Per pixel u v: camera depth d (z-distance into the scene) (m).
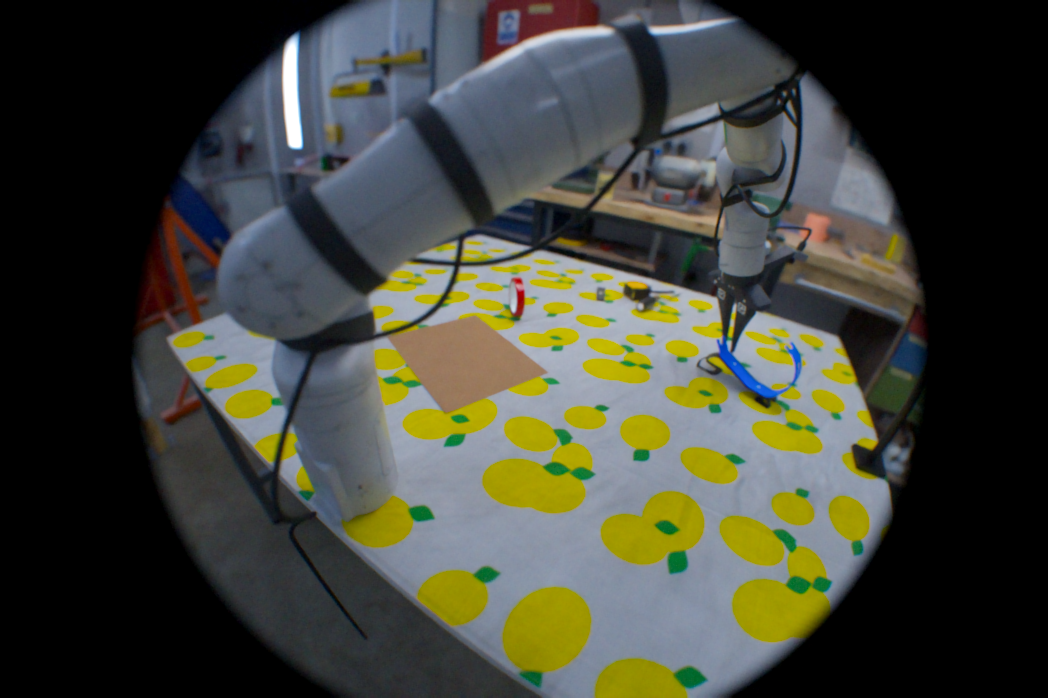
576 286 1.060
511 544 0.376
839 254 1.064
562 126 0.201
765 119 0.328
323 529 1.026
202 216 1.232
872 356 1.150
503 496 0.428
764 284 1.183
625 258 1.468
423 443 0.488
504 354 0.700
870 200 1.333
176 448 1.173
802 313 1.724
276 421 0.489
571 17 1.449
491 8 1.600
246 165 2.679
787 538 0.397
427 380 0.607
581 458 0.491
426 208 0.215
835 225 1.462
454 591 0.327
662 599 0.334
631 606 0.327
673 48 0.184
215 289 2.391
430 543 0.367
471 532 0.384
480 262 0.311
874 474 0.485
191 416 1.328
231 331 0.682
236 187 2.574
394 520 0.385
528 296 0.963
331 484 0.336
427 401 0.563
